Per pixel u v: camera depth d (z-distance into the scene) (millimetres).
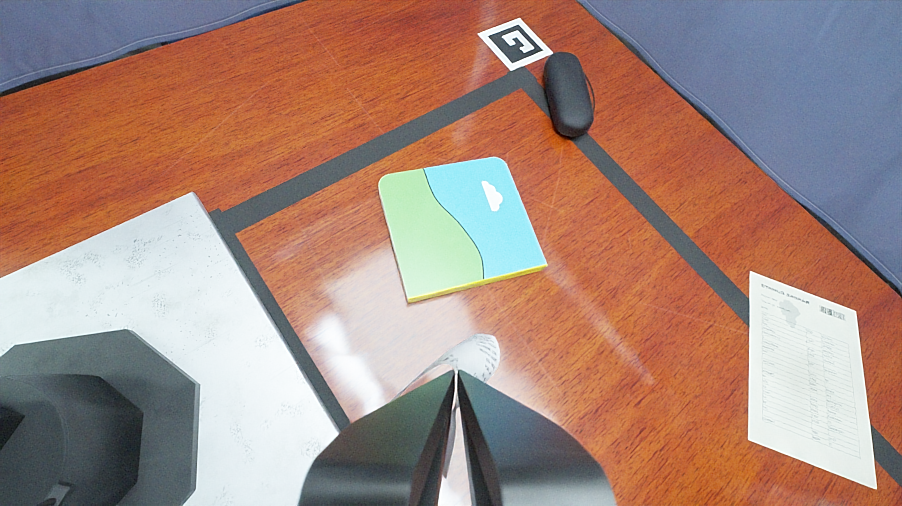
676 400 395
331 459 67
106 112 430
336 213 422
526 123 513
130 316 341
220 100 458
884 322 470
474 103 513
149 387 314
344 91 490
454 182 440
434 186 434
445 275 394
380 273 403
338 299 386
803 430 401
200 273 364
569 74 508
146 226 374
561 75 508
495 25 580
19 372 305
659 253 462
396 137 473
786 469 384
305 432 325
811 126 472
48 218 377
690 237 478
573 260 442
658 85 580
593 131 525
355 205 430
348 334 374
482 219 426
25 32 396
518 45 570
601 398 385
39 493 223
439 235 411
